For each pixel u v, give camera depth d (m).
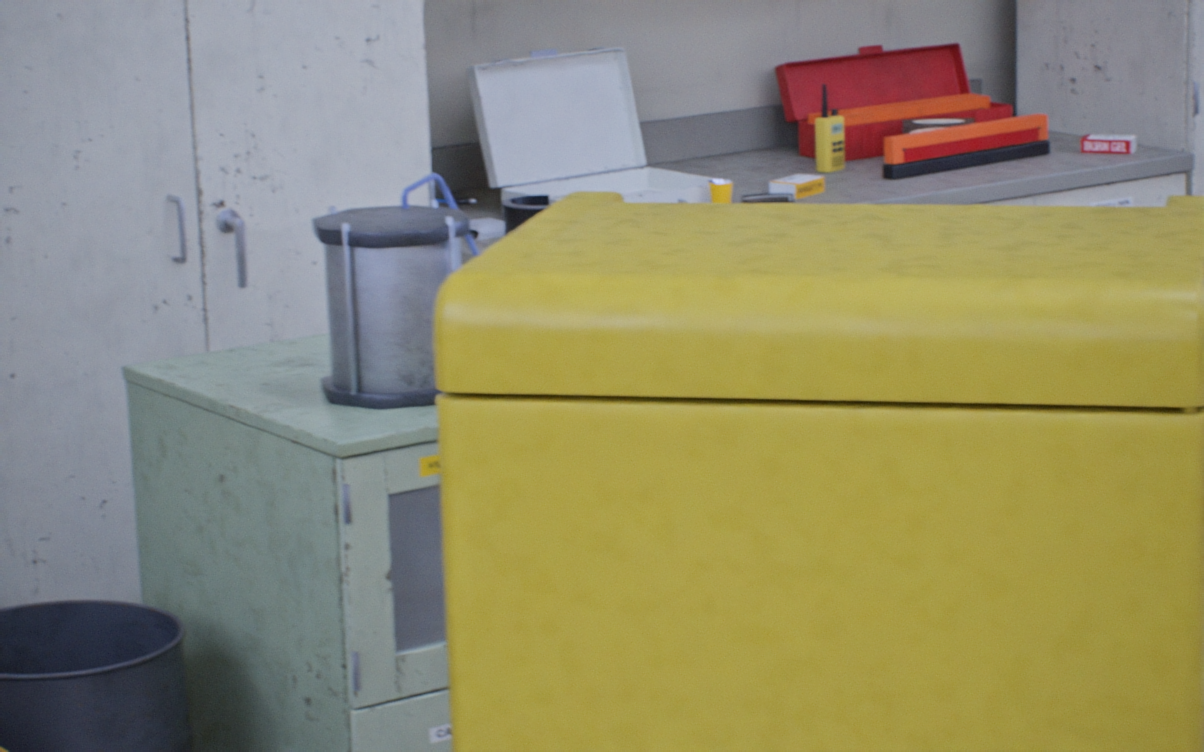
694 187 6.049
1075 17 6.813
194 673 5.002
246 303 5.559
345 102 5.592
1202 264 3.530
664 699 3.598
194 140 5.448
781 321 3.476
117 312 5.425
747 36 6.703
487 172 6.104
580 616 3.595
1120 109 6.751
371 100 5.620
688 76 6.638
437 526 5.098
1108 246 3.645
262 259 5.560
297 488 4.626
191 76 5.419
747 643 3.564
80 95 5.312
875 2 6.874
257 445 4.703
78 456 5.435
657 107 6.610
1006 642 3.505
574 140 6.228
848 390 3.474
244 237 5.473
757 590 3.547
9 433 5.356
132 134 5.378
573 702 3.621
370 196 5.656
